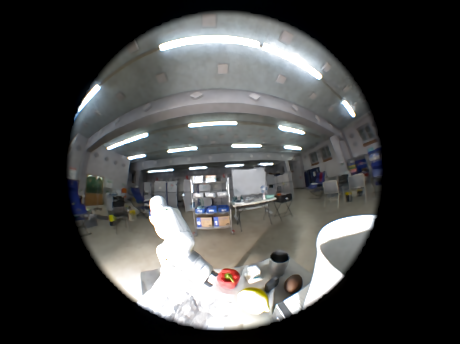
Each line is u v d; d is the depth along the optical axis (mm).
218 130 4503
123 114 1831
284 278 142
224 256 1033
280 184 6427
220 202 6220
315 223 1205
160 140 4458
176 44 609
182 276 192
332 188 1502
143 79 1142
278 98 2360
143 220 2181
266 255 901
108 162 3250
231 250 1186
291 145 6446
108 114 1393
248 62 1293
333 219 951
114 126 1690
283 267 161
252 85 2033
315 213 1636
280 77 1526
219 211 1986
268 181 5270
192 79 1709
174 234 168
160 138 4272
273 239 1277
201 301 95
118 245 613
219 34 594
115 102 1217
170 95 2042
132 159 5956
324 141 4458
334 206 1408
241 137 5344
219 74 1673
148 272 229
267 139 5614
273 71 1429
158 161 7006
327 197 2376
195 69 1421
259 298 78
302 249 730
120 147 3709
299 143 5988
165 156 6810
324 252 66
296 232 1227
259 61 1219
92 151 1726
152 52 578
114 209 1401
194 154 7284
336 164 3945
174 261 139
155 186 4352
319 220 1228
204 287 155
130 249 690
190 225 2416
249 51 985
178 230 183
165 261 250
